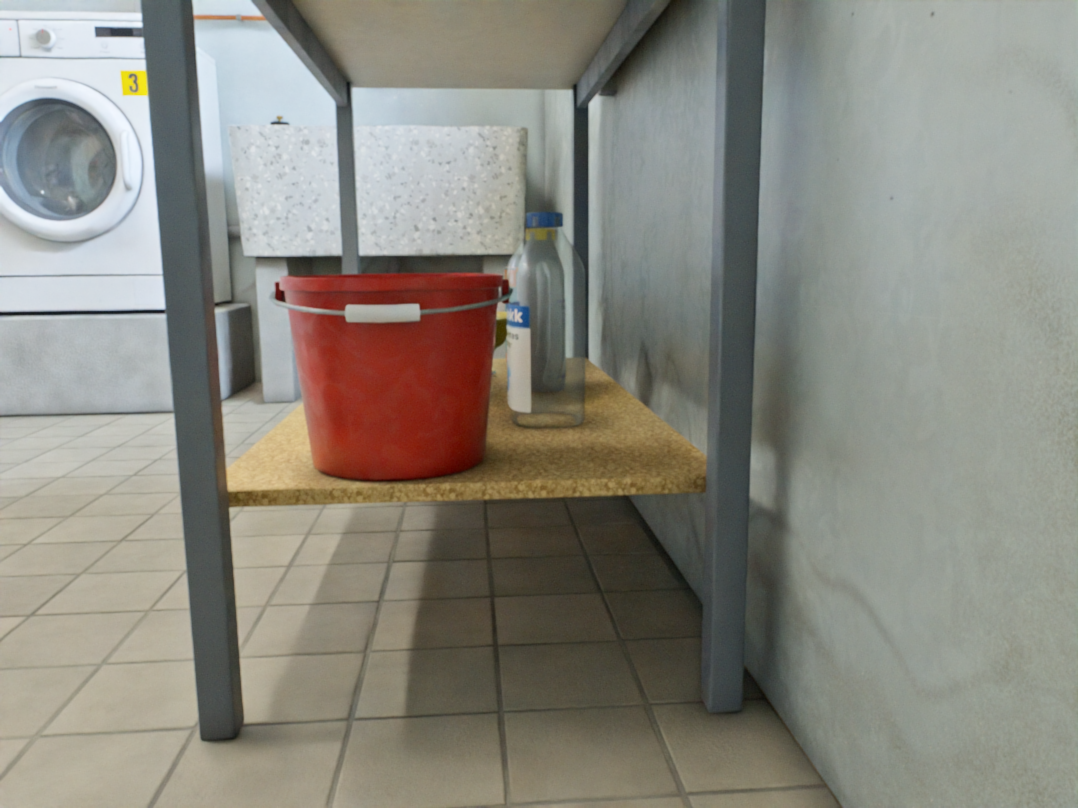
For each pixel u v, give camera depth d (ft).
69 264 8.207
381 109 10.240
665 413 4.344
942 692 1.823
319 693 2.976
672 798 2.383
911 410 1.925
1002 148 1.579
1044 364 1.477
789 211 2.622
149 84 2.352
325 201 8.628
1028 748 1.543
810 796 2.386
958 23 1.709
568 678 3.068
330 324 2.643
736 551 2.731
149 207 8.184
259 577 4.072
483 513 5.074
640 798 2.391
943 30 1.763
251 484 2.745
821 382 2.413
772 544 2.836
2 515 5.106
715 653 2.783
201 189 2.460
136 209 8.177
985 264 1.638
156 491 5.618
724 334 2.610
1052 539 1.466
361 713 2.840
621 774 2.497
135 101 8.018
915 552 1.921
